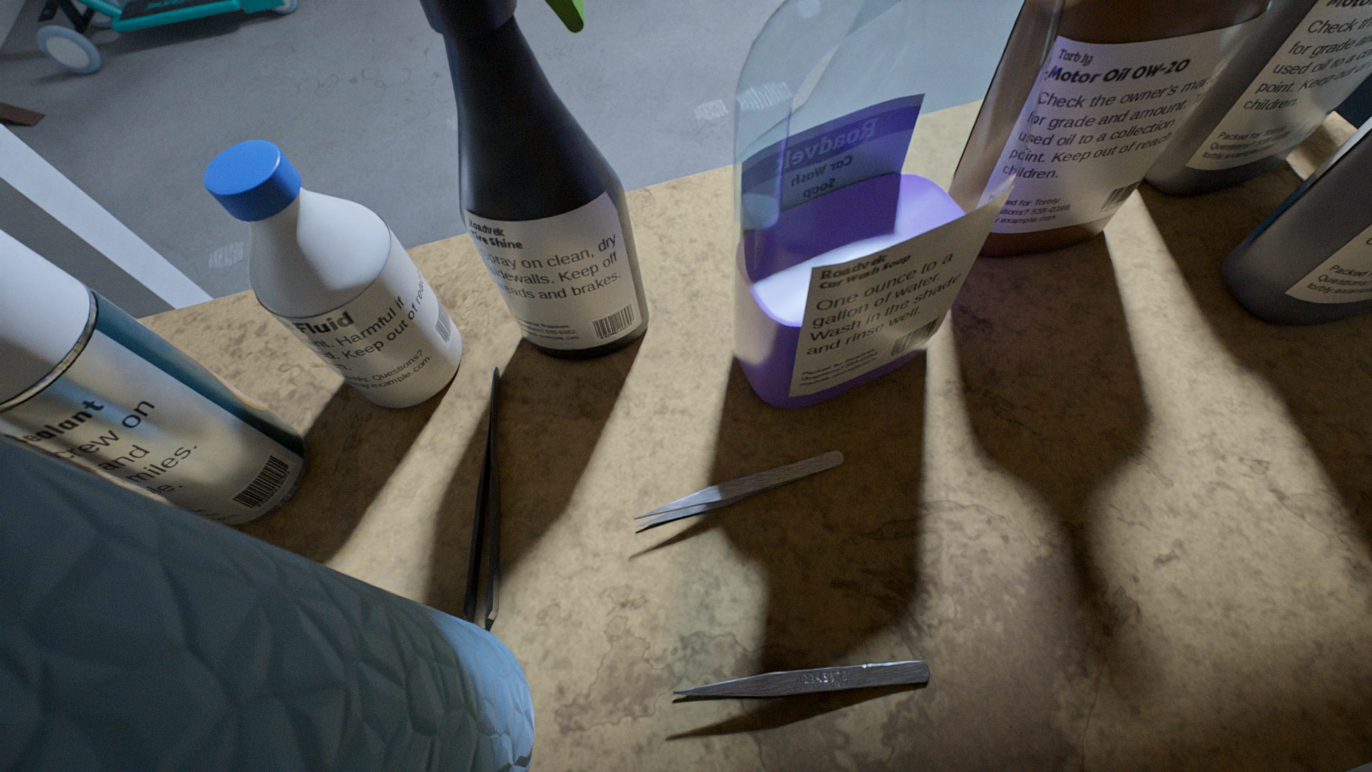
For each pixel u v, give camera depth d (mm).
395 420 376
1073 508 317
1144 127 313
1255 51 331
